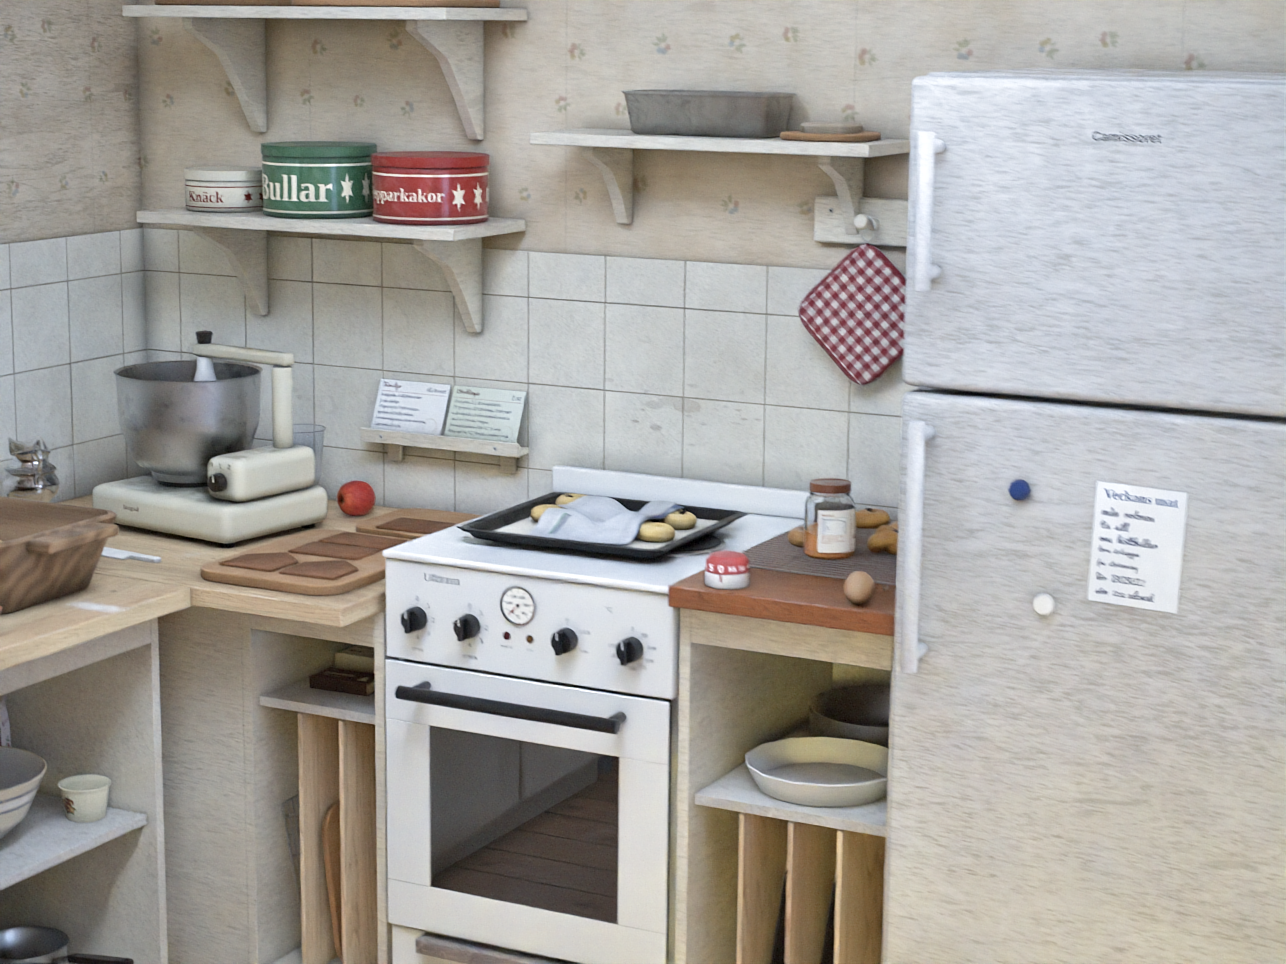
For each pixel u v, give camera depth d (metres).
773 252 3.978
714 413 4.068
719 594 3.439
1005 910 3.283
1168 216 3.023
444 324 4.285
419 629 3.702
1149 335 3.059
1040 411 3.143
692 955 3.634
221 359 4.524
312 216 4.127
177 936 4.069
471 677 3.682
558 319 4.176
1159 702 3.133
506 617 3.639
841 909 3.506
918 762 3.306
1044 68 3.546
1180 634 3.105
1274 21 3.546
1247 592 3.056
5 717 3.885
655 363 4.104
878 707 3.938
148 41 4.490
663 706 3.535
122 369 4.214
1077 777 3.203
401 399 4.335
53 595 3.669
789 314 3.974
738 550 3.744
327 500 4.216
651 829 3.579
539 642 3.622
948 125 3.135
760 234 3.983
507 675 3.691
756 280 3.991
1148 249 3.041
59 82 4.319
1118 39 3.656
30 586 3.608
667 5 3.992
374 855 3.984
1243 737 3.089
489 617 3.656
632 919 3.621
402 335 4.329
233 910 4.003
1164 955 3.188
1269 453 3.013
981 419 3.182
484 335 4.250
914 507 3.181
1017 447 3.165
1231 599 3.067
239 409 4.133
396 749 3.769
